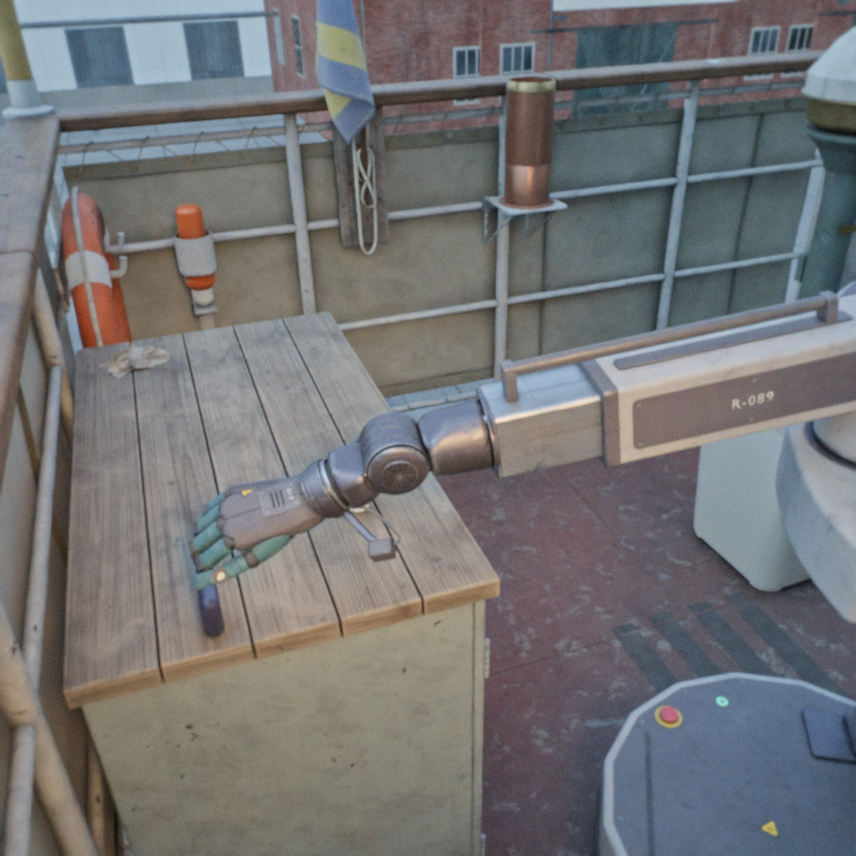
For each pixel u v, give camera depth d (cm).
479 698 116.6
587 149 258.4
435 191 249.8
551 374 87.5
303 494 85.7
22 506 125.3
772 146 282.1
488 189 255.0
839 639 198.5
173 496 120.6
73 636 96.6
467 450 83.3
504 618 207.1
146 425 138.4
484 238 257.5
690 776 138.8
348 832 120.9
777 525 200.7
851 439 91.1
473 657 112.3
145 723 97.6
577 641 199.8
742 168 282.2
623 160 264.4
